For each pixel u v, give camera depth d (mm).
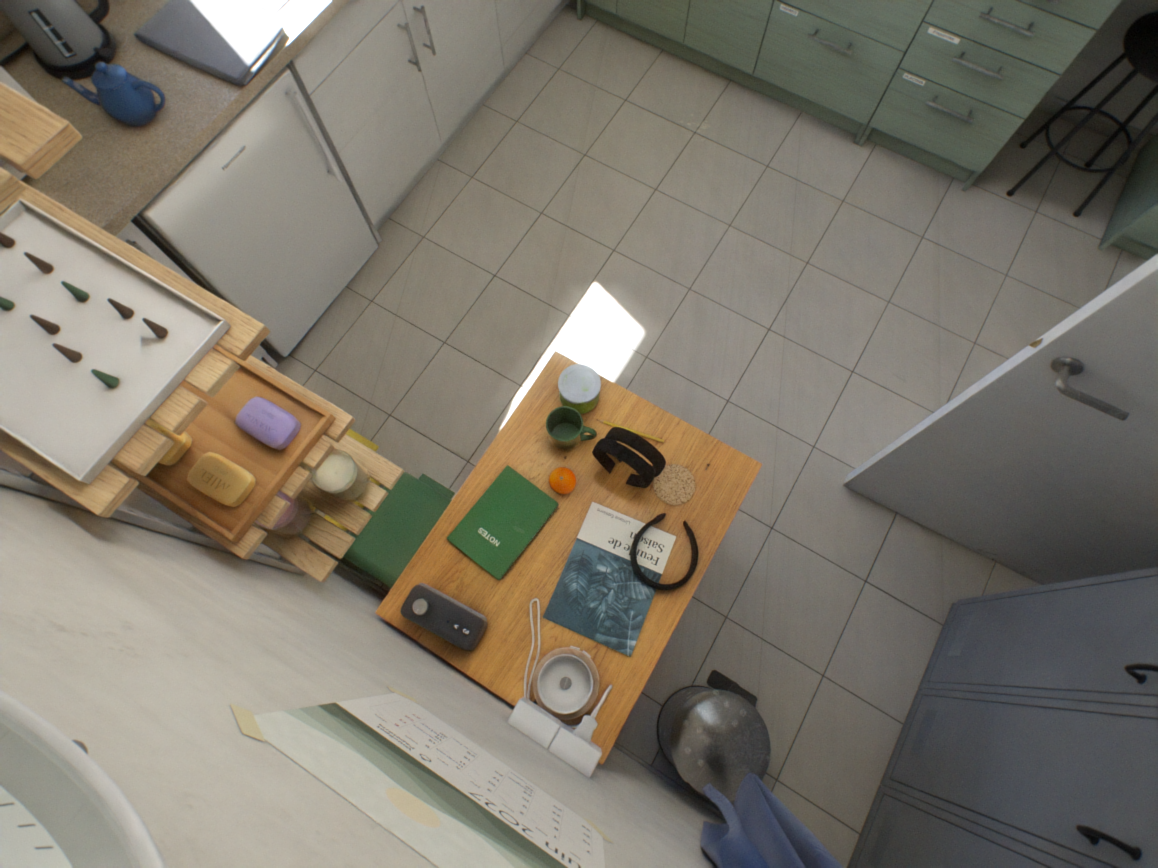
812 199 2656
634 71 2878
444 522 1470
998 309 2489
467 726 911
